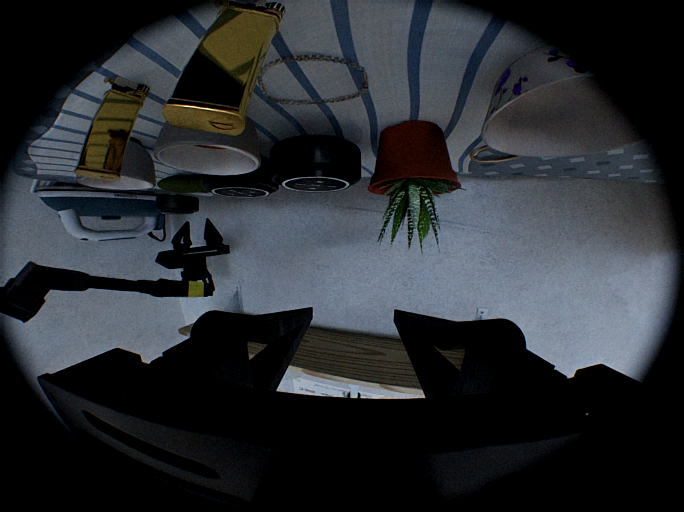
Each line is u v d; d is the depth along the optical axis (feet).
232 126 0.177
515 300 1.152
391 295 1.422
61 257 1.109
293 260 1.631
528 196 1.039
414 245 1.322
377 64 0.270
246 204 1.700
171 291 1.125
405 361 1.151
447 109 0.401
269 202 1.622
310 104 0.411
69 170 0.576
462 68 0.250
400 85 0.330
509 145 0.339
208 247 1.400
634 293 0.819
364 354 1.250
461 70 0.256
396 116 0.462
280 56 0.247
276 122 0.498
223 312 0.220
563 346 1.049
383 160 0.533
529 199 1.040
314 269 1.584
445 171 0.468
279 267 1.685
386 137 0.522
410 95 0.363
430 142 0.469
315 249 1.554
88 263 1.326
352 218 1.427
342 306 1.557
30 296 0.396
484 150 0.622
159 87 0.276
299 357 1.210
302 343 1.390
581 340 0.996
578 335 1.004
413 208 0.535
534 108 0.278
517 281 1.135
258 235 1.705
